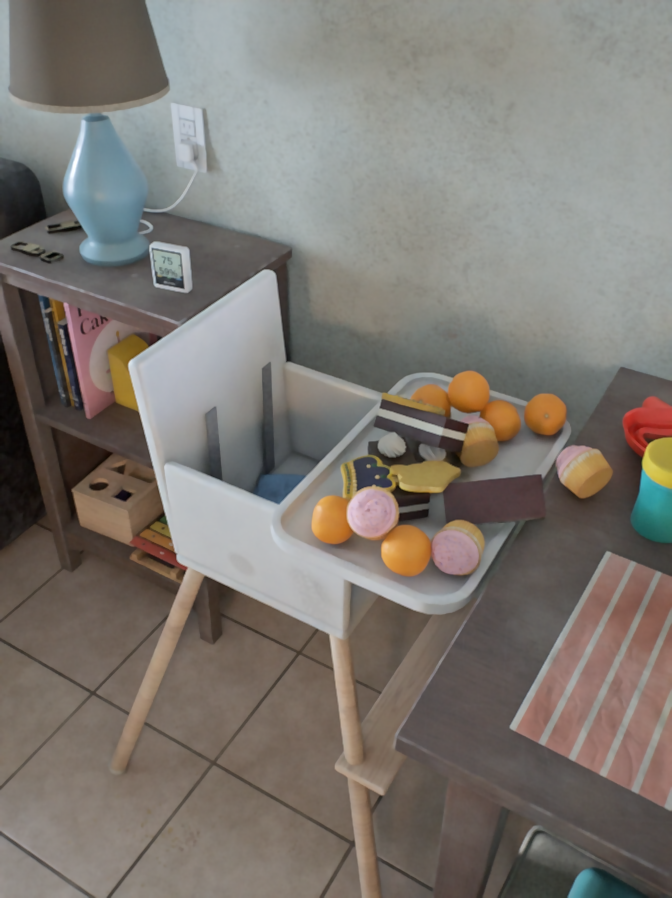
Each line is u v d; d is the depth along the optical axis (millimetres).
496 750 819
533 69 1212
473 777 799
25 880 1456
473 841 949
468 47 1242
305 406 1421
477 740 827
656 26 1106
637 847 746
